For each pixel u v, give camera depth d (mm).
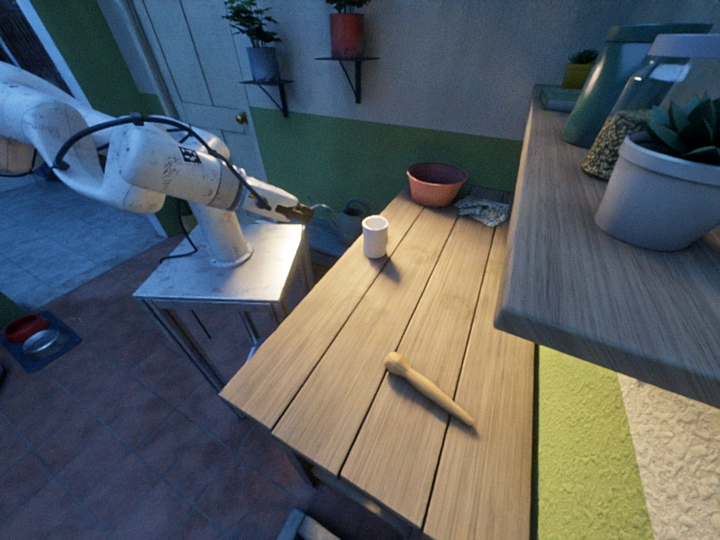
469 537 359
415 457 427
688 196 165
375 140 1309
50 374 1421
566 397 416
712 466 195
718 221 172
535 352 603
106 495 1049
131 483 1077
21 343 1558
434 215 1000
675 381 133
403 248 845
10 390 1357
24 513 1009
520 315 153
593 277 174
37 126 372
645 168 173
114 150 369
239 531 974
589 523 288
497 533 361
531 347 577
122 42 1681
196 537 962
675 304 156
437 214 1006
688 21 439
